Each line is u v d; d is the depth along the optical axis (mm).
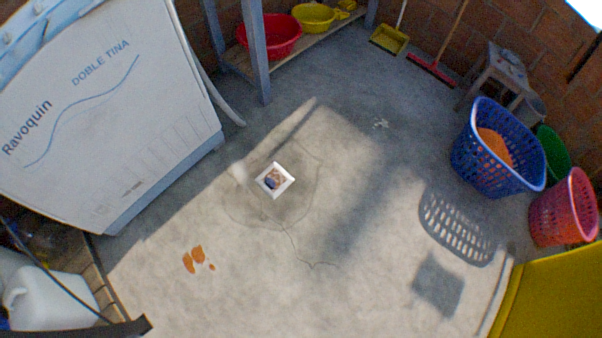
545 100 880
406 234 844
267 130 1131
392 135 1105
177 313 677
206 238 855
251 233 872
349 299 721
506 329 447
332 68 1366
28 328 207
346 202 933
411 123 1144
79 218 579
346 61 1402
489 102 862
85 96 431
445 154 1038
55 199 464
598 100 497
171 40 550
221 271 786
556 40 635
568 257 358
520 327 384
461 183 948
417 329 620
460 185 942
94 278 613
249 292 745
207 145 980
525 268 583
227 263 804
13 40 325
